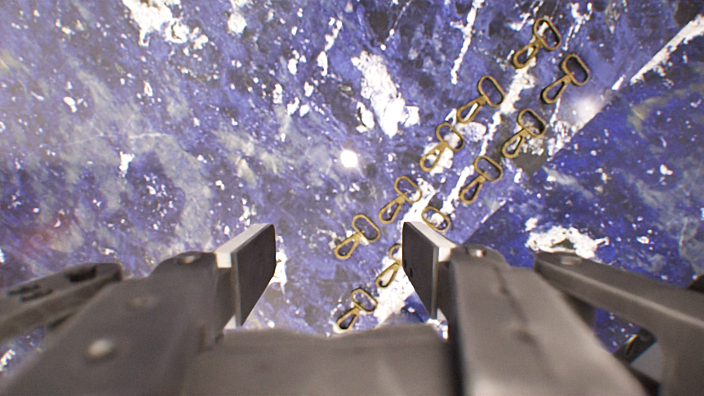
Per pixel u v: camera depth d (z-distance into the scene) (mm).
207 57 311
